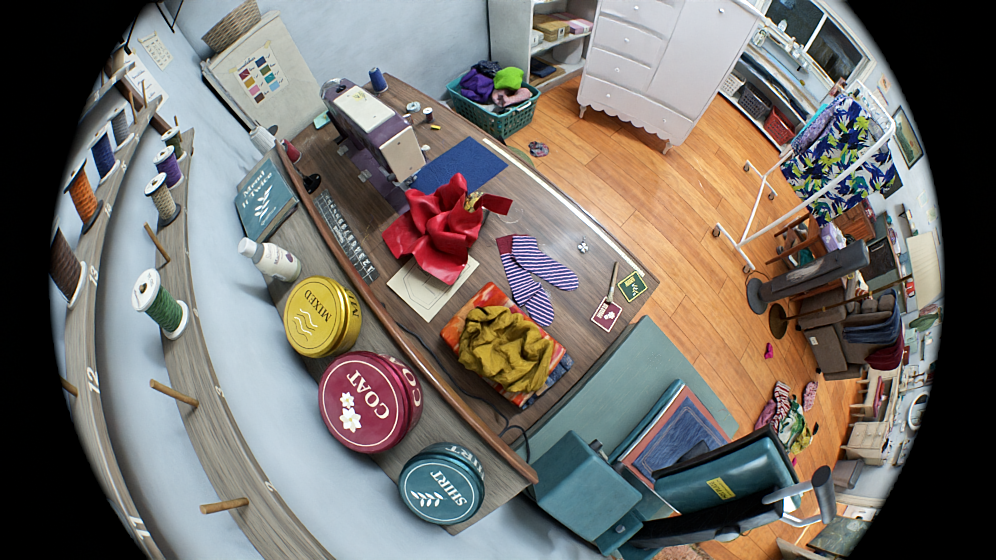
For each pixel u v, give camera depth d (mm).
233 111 598
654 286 649
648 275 658
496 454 270
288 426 196
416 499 210
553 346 564
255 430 152
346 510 167
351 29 842
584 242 687
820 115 445
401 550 167
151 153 127
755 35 1039
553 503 289
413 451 272
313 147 831
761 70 1378
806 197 750
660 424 433
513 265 673
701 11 592
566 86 1884
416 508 207
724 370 1256
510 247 683
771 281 1190
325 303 273
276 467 143
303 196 359
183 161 171
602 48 1136
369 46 1000
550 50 1876
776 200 1579
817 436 955
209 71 238
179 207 143
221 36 297
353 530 151
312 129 865
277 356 260
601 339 620
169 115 174
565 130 1732
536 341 524
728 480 208
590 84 1411
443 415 284
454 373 610
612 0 801
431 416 284
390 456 270
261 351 236
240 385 171
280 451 161
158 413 64
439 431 279
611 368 563
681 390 452
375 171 773
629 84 1271
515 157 765
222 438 90
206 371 106
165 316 89
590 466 303
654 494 435
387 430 224
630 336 580
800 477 869
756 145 1761
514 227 703
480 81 1482
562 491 294
